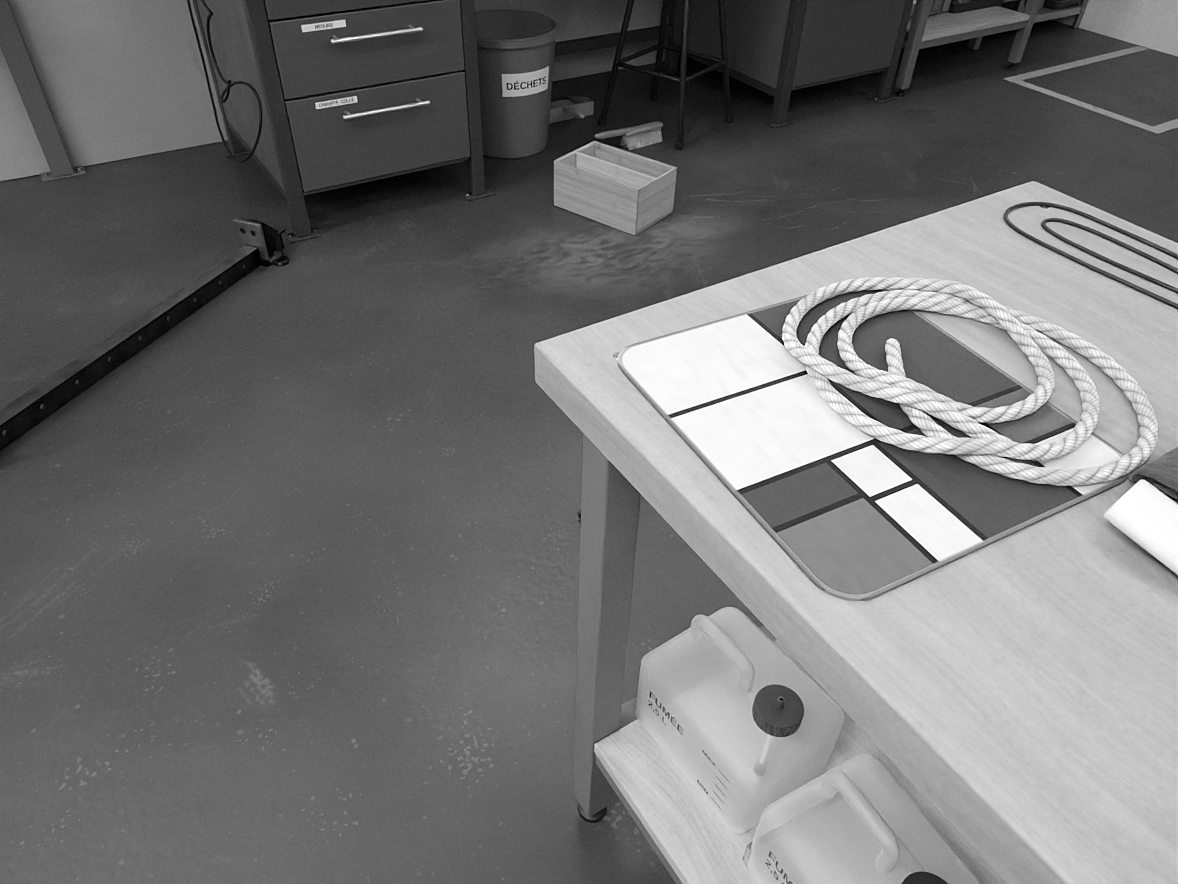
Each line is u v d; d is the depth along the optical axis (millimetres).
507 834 1141
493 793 1183
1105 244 840
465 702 1289
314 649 1353
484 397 1852
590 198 2460
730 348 682
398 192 2604
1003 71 3648
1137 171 2877
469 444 1735
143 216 2441
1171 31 3865
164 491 1610
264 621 1391
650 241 2410
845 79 3513
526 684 1316
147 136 2728
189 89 2716
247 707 1273
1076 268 802
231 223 2424
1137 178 2833
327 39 2106
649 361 665
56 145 2556
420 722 1262
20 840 1118
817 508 548
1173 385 664
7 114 2497
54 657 1329
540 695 1302
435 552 1513
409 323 2063
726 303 738
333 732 1246
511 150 2791
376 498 1611
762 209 2583
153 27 2569
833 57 3053
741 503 552
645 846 1134
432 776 1200
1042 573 515
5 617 1384
